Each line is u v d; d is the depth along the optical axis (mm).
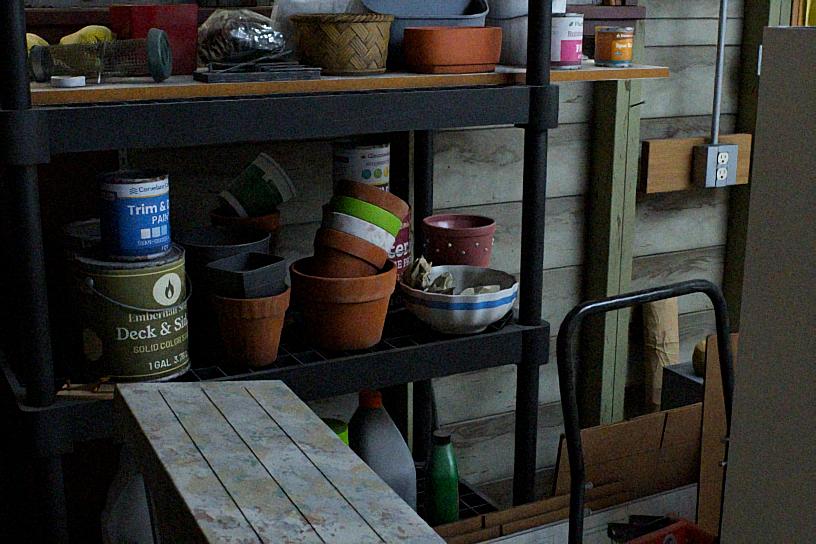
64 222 2017
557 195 2657
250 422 801
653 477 2199
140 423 771
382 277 1796
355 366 1794
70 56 1735
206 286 1840
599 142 2642
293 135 1650
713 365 1938
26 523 2017
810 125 1025
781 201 1068
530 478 2042
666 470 2211
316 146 2326
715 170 2685
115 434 856
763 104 1073
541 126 1858
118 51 1687
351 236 1807
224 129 1597
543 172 1898
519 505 2040
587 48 2606
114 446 2163
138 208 1626
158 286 1639
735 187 2912
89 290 1633
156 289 1638
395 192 2410
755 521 1151
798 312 1066
